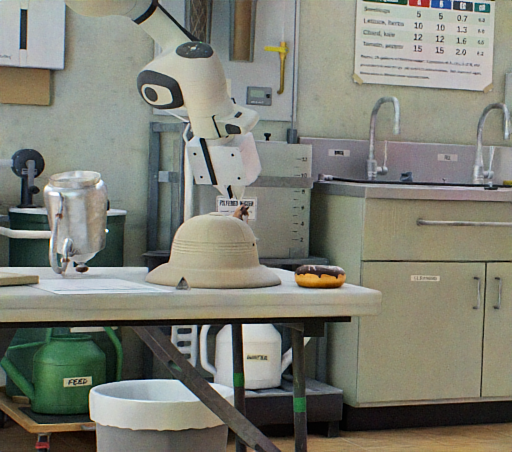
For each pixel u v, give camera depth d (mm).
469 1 6245
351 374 5482
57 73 5465
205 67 2903
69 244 3053
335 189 5600
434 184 6044
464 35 6245
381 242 5432
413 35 6133
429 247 5527
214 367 5341
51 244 2981
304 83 5928
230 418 3117
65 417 4846
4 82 5321
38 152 5179
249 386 5307
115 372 5047
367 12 6027
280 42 5811
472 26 6260
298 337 3050
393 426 5611
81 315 2710
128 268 3330
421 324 5535
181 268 2982
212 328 5786
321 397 5347
